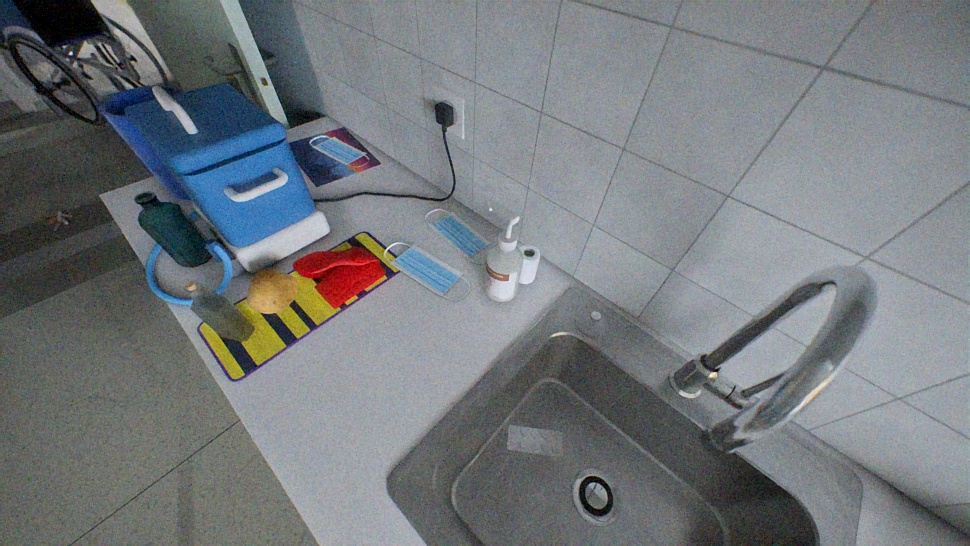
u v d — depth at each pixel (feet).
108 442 4.154
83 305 5.313
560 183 2.005
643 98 1.450
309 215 2.288
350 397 1.780
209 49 3.637
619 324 2.151
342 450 1.622
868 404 1.520
